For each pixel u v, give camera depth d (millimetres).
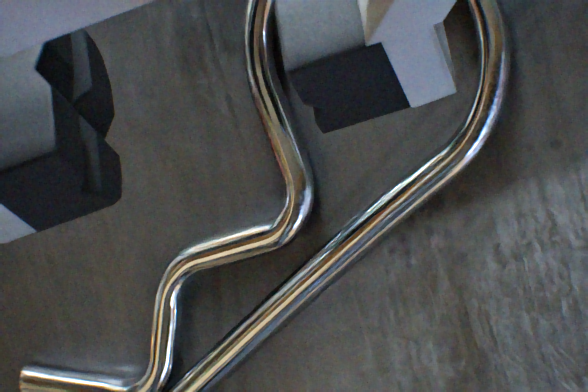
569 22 149
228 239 166
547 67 151
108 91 146
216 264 167
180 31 167
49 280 182
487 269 158
